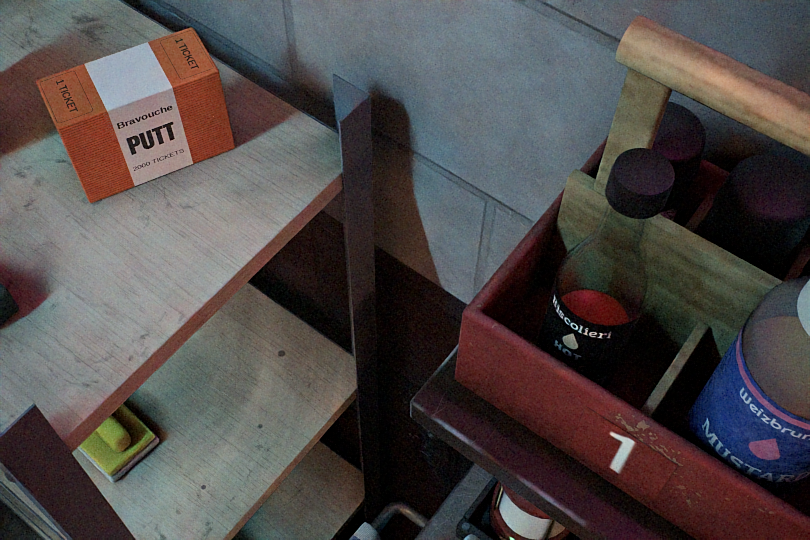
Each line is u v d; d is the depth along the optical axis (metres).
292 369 1.059
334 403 1.037
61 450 0.605
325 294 1.089
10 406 0.618
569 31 0.566
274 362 1.063
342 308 1.086
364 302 0.913
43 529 1.320
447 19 0.628
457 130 0.706
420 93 0.704
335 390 1.045
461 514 0.929
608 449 0.472
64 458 0.613
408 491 1.411
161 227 0.698
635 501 0.494
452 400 0.525
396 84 0.715
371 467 1.274
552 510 0.501
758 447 0.411
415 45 0.668
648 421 0.438
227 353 1.069
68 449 0.611
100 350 0.641
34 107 0.761
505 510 0.849
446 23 0.631
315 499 1.348
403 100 0.724
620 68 0.560
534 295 0.554
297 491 1.354
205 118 0.698
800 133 0.358
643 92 0.401
